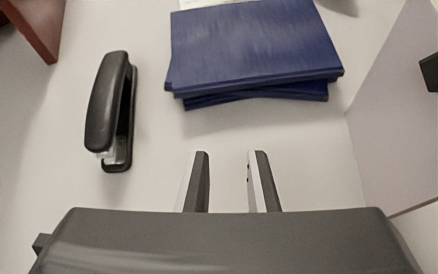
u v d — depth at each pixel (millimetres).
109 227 71
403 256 58
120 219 74
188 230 71
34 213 303
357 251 61
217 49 322
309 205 283
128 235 69
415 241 253
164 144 326
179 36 337
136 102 354
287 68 303
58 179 319
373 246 62
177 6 423
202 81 305
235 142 320
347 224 70
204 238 68
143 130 336
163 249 65
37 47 361
